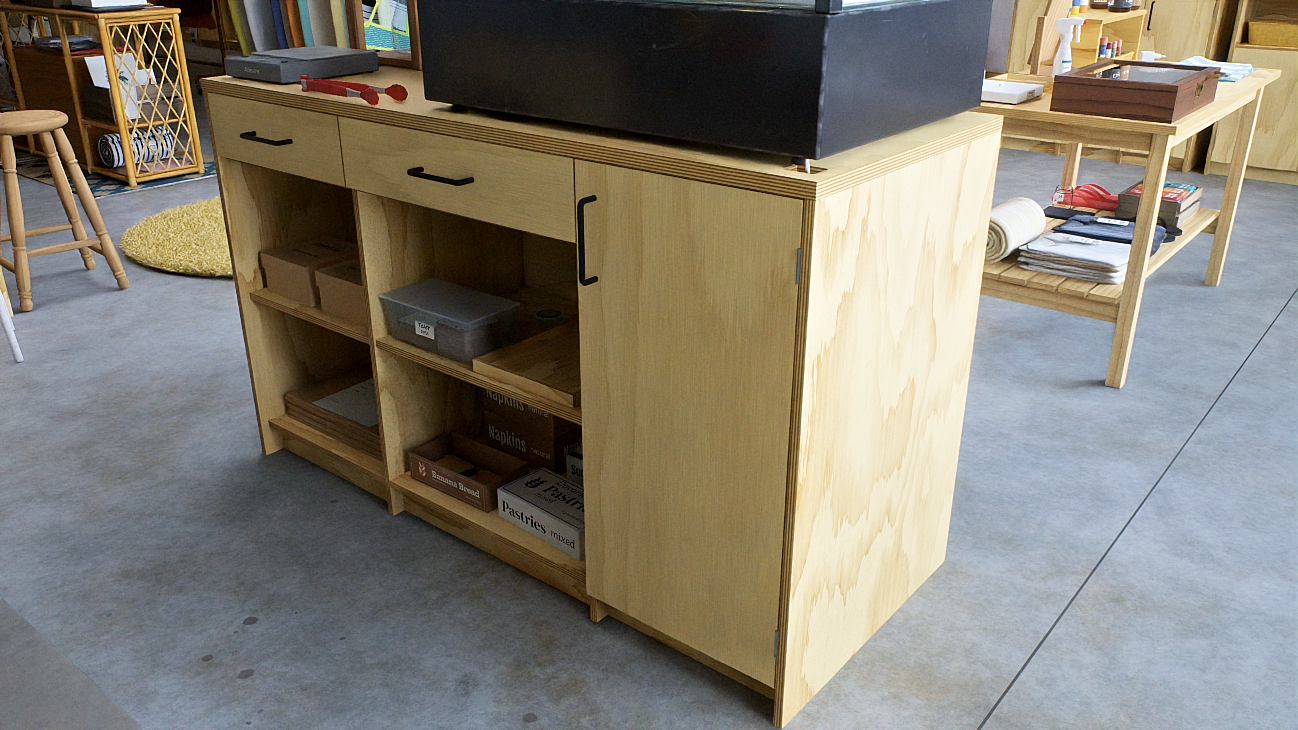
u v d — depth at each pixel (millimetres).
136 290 3688
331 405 2454
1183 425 2691
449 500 2179
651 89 1512
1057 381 2948
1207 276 3702
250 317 2423
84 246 3582
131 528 2249
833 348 1490
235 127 2180
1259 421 2711
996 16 6088
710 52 1428
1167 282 3741
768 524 1568
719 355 1527
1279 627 1927
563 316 2199
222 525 2259
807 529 1574
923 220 1623
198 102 7449
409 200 1881
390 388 2196
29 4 5212
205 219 4417
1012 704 1740
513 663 1839
